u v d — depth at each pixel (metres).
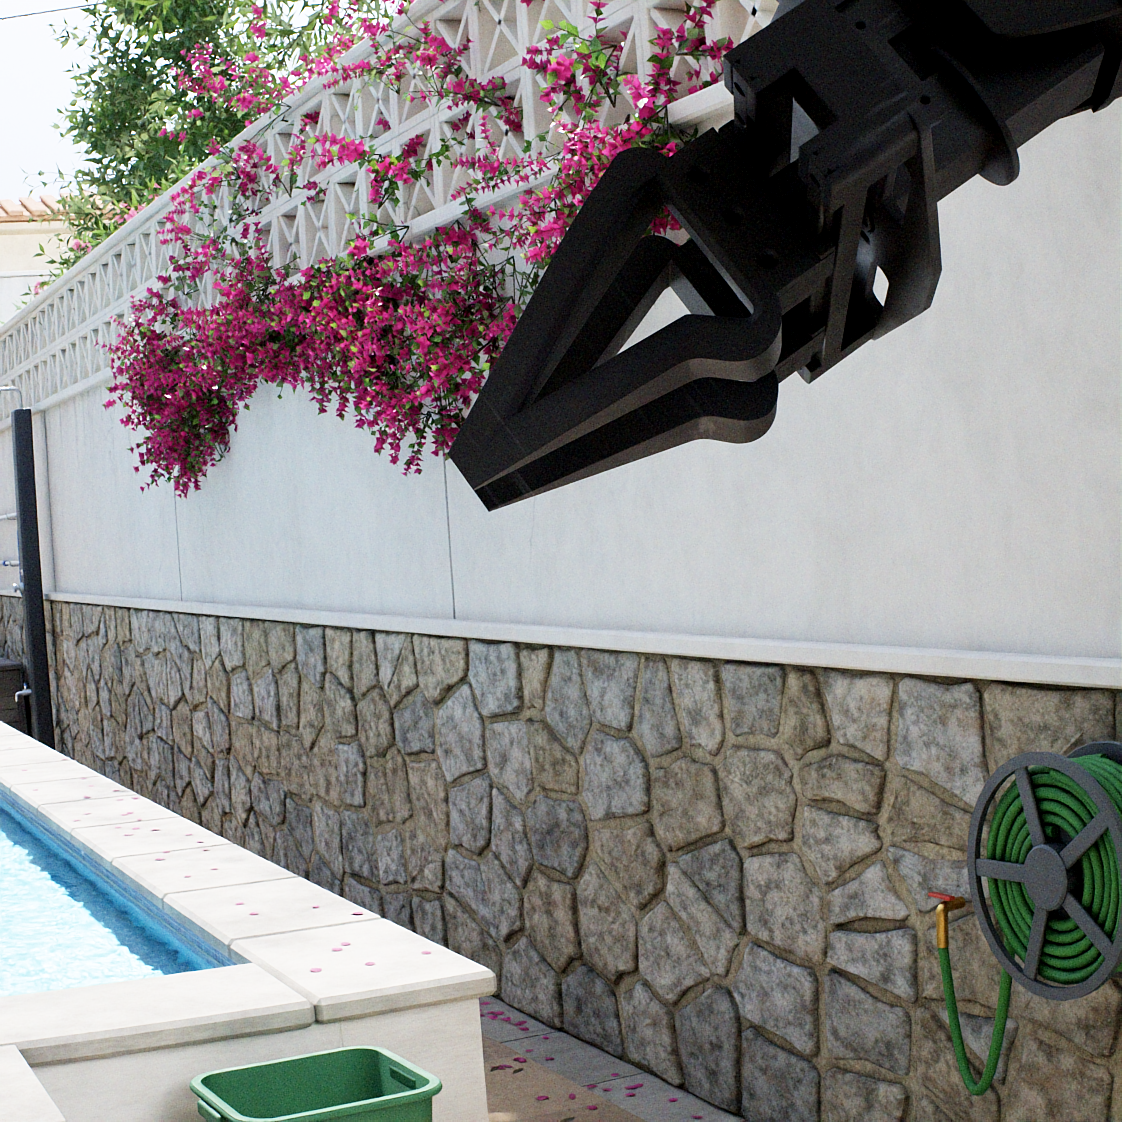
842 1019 3.421
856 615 3.357
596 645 4.198
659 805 4.007
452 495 5.015
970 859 2.755
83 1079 3.038
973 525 3.029
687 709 3.892
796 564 3.525
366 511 5.628
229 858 4.675
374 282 5.198
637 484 4.074
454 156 5.053
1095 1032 2.752
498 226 4.425
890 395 3.212
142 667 8.403
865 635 3.335
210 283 7.193
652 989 4.128
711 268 0.440
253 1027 3.148
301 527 6.211
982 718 3.006
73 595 9.720
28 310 10.841
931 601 3.149
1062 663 2.775
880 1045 3.314
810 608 3.492
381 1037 3.287
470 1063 3.365
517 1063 4.322
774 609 3.607
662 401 0.433
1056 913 2.619
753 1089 3.719
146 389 7.320
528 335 0.395
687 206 0.383
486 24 4.768
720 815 3.795
